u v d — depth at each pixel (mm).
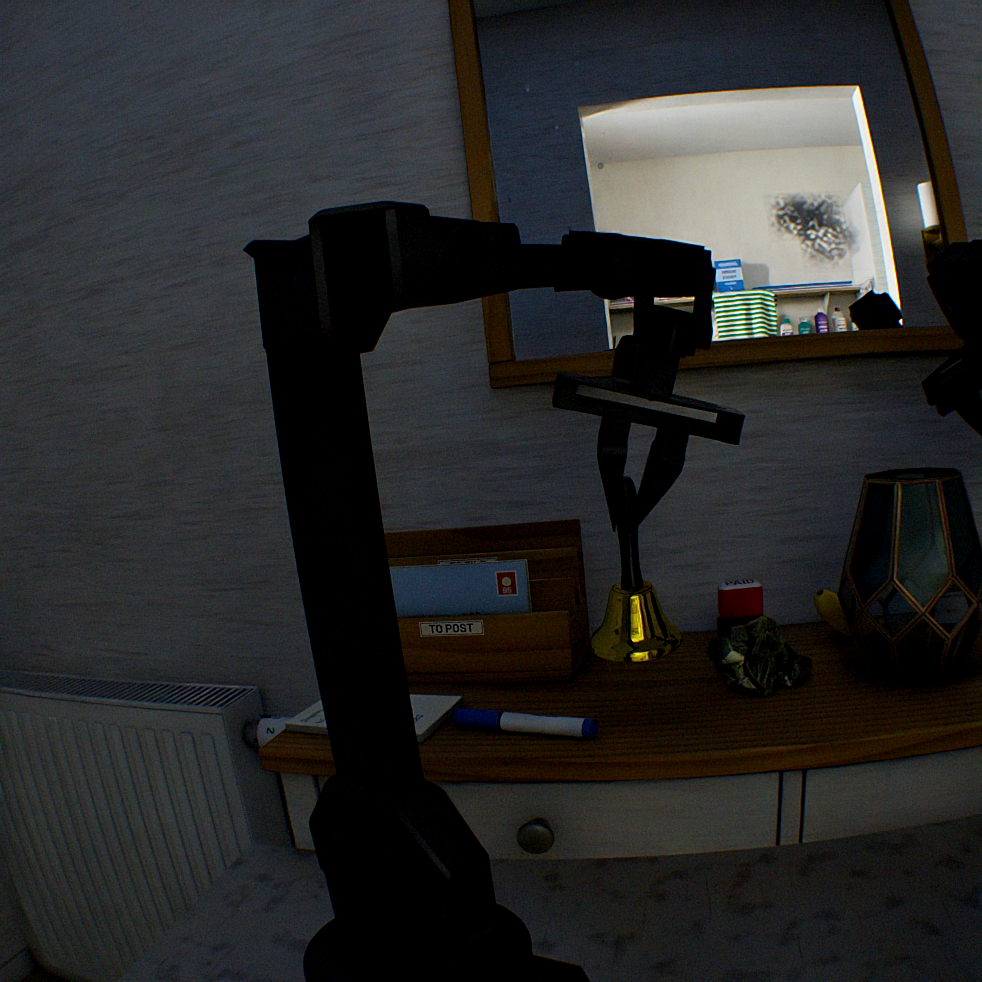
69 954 1170
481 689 844
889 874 493
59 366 1158
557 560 919
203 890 1052
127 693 1081
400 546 1010
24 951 1367
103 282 1120
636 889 549
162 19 1053
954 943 389
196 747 1016
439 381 1009
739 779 627
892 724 595
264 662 1117
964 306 654
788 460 916
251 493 1091
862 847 540
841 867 520
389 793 353
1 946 1316
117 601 1175
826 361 892
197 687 1099
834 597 825
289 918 546
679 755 622
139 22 1064
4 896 1374
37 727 1094
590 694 791
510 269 374
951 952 381
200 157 1058
